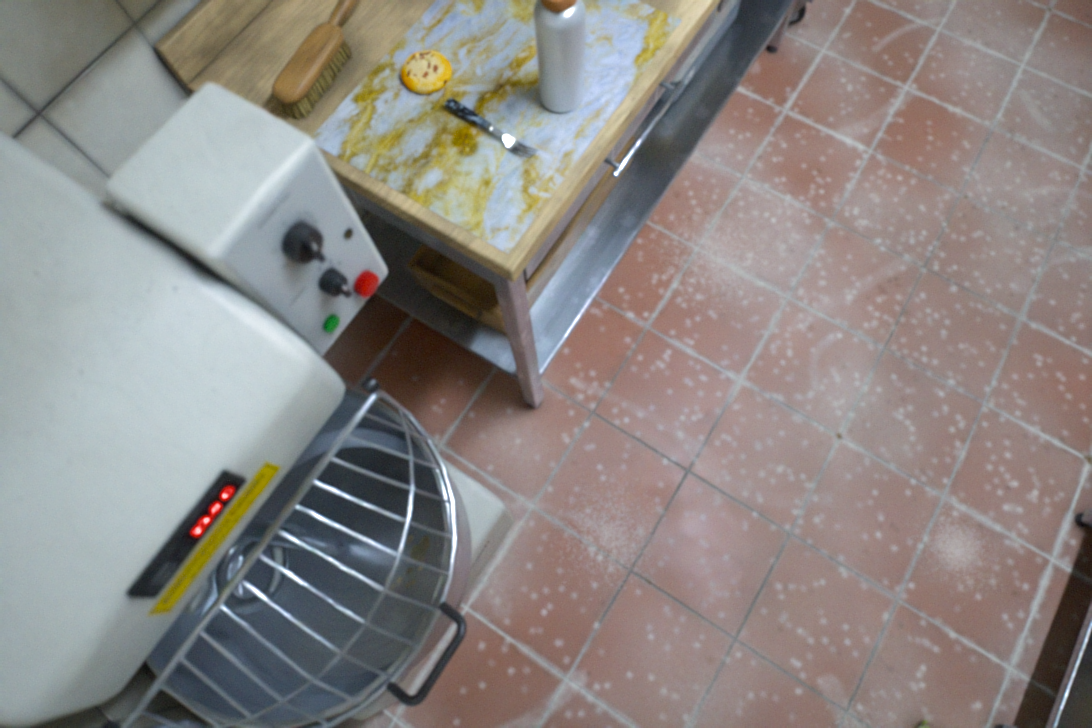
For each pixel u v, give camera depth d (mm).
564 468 1754
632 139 1719
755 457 1746
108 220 673
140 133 1108
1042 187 1997
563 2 874
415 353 1880
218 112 687
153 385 644
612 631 1613
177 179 660
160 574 666
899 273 1914
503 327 1604
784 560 1655
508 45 1117
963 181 2013
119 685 733
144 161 669
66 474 612
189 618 1067
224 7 1095
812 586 1632
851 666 1566
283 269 734
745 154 2072
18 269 654
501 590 1654
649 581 1650
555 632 1617
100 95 1016
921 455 1732
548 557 1678
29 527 599
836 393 1798
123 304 637
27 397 607
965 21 2230
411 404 1829
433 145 1051
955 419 1762
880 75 2162
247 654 1151
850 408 1782
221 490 685
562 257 1686
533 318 1664
